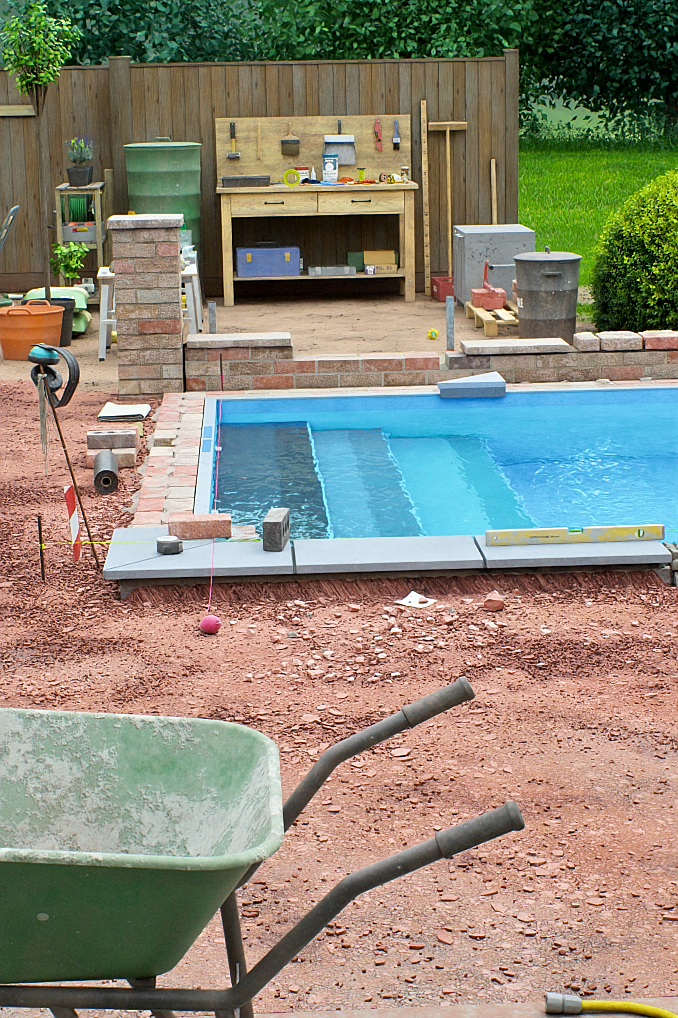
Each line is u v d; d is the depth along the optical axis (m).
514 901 3.905
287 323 13.524
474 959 3.650
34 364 11.706
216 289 15.282
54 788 3.232
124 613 6.099
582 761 4.697
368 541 6.517
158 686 5.350
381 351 12.010
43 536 7.185
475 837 2.700
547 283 11.934
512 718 5.028
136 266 10.148
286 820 3.248
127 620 6.023
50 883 2.718
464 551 6.353
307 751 4.800
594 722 4.983
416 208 15.231
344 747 3.260
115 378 11.088
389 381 10.405
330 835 4.270
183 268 11.875
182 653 5.661
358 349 12.116
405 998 3.501
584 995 3.500
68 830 3.218
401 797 4.481
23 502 7.795
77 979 2.848
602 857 4.117
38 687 5.347
